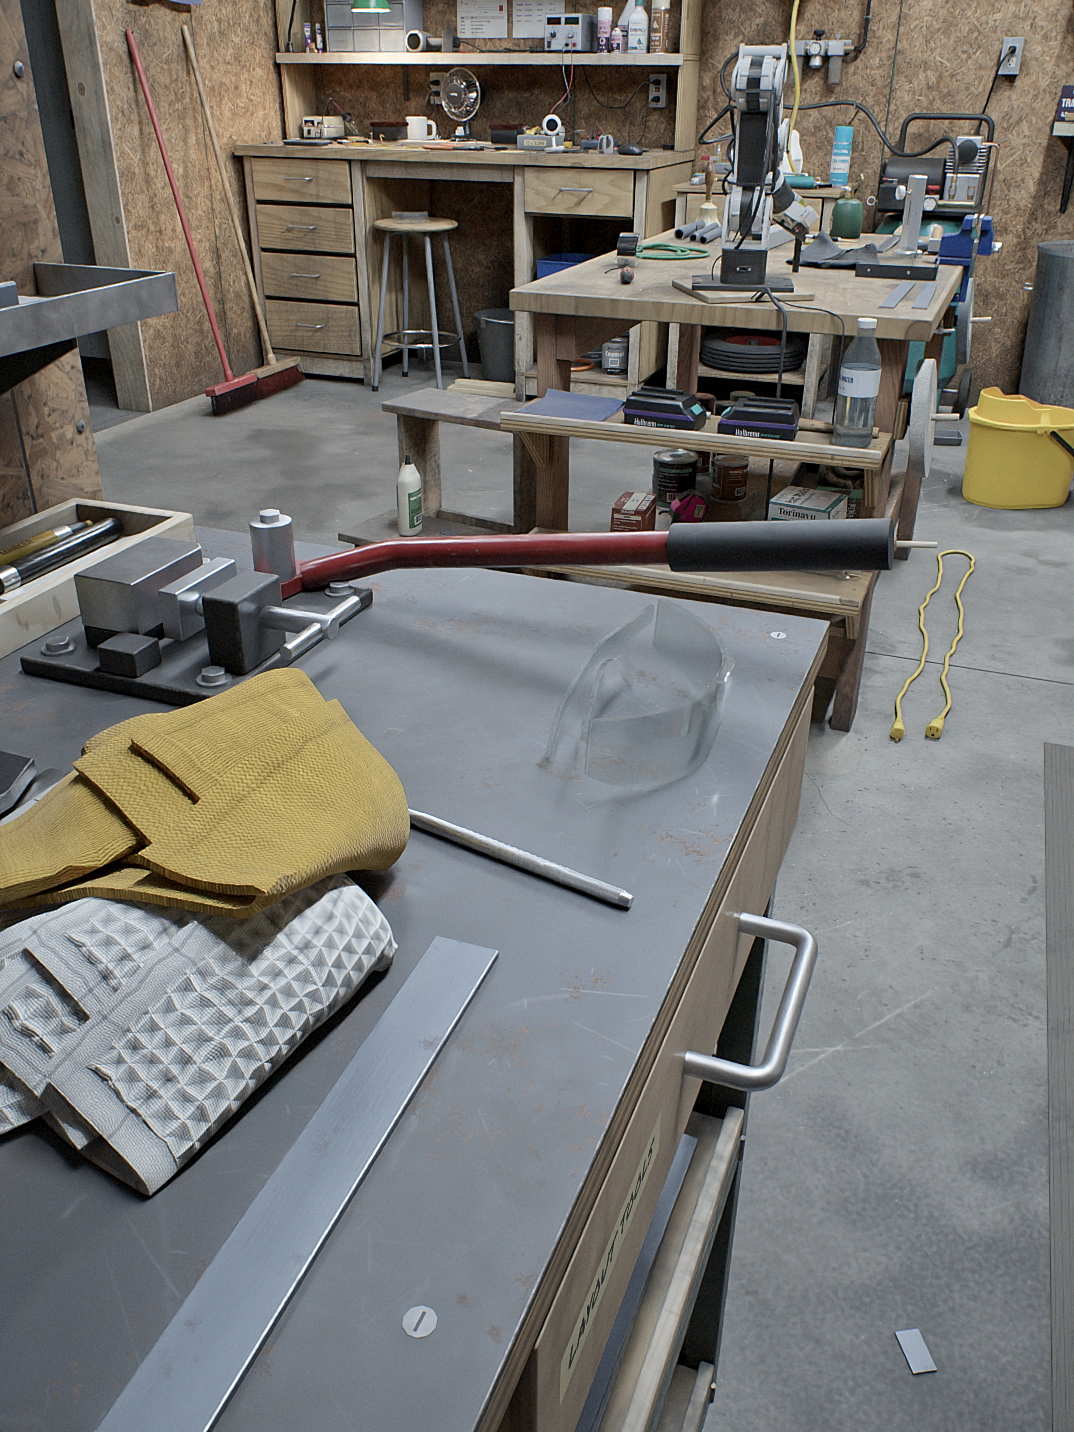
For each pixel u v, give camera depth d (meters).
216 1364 0.300
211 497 3.669
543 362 2.275
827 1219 1.364
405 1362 0.304
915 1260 1.318
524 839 0.512
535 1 4.651
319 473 3.896
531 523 2.679
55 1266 0.328
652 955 0.445
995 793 2.181
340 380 5.081
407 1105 0.378
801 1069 1.571
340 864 0.416
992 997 1.696
